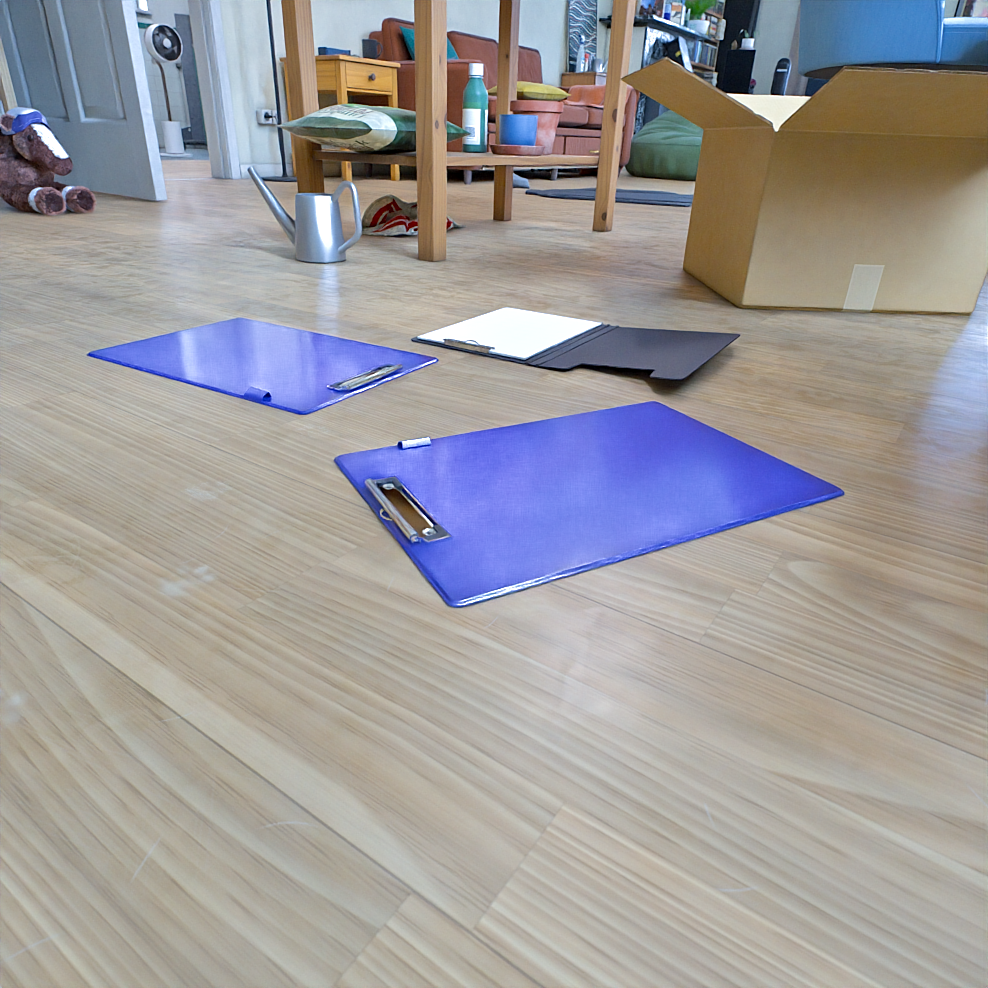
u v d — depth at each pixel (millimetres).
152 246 1538
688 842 267
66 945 226
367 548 448
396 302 1107
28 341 844
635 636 377
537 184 4133
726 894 249
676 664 358
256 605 391
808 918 242
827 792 290
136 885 245
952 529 496
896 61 2089
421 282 1264
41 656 348
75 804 273
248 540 452
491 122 4194
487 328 952
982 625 396
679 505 508
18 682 331
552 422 649
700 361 793
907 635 385
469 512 488
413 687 337
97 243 1551
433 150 1374
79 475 528
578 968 225
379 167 4460
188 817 269
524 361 829
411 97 3836
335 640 366
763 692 341
